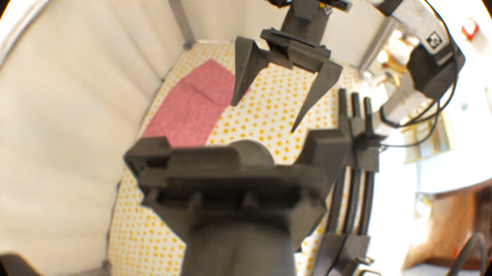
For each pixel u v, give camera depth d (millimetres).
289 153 536
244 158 216
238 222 59
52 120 225
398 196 1060
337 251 373
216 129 588
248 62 161
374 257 896
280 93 622
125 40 411
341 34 538
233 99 170
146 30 487
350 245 366
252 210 54
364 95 597
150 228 472
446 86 109
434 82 124
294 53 149
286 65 217
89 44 277
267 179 52
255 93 630
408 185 1075
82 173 352
